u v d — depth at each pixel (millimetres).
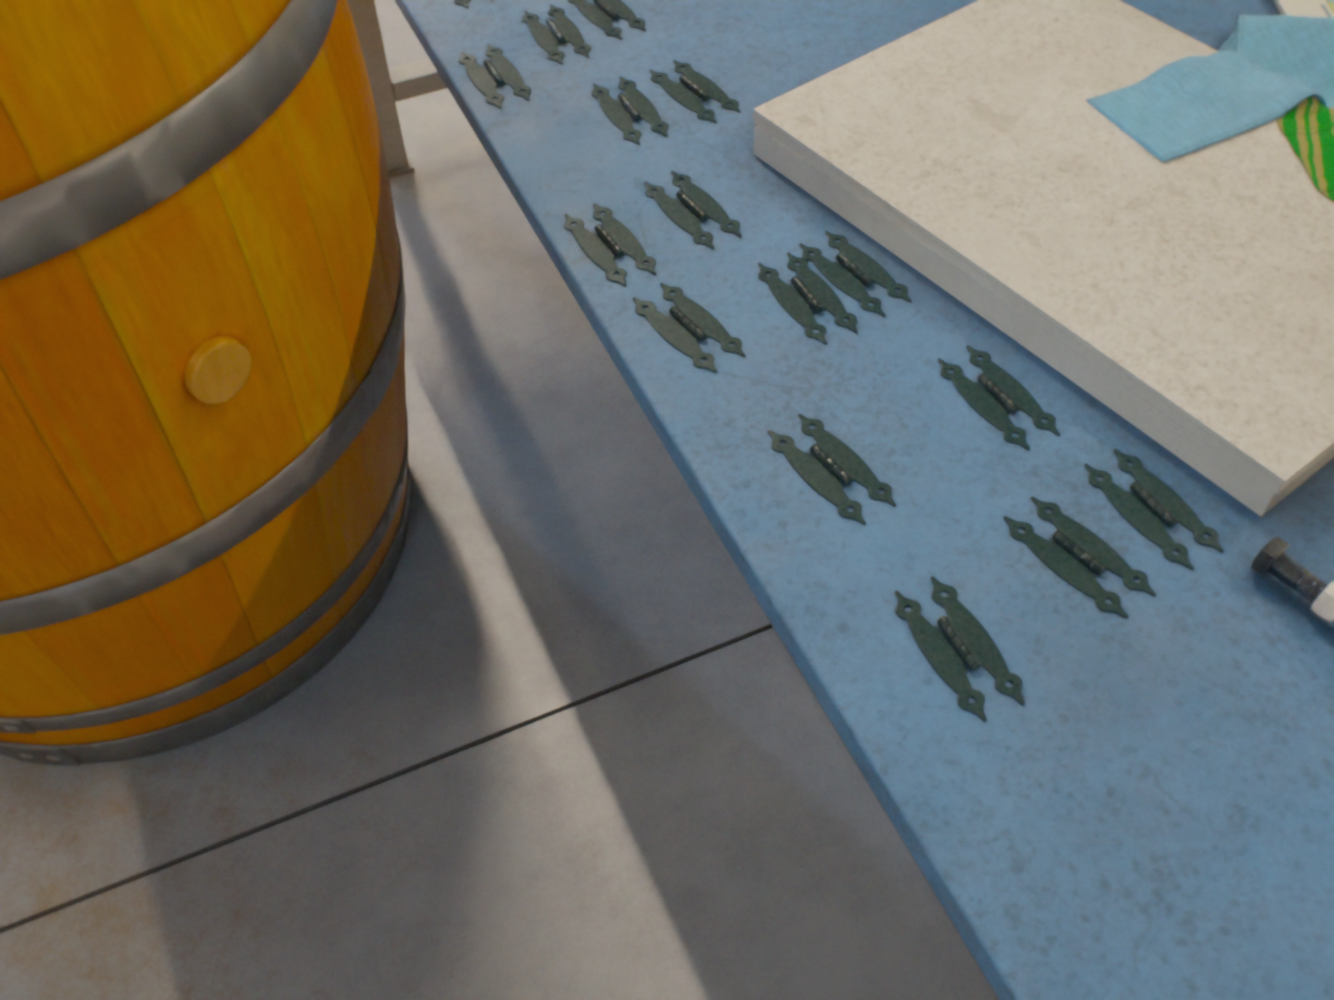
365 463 1174
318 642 1277
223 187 856
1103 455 758
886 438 770
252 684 1235
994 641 679
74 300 811
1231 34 1033
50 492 895
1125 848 605
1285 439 717
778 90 999
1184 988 563
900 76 947
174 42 788
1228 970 568
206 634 1120
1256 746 637
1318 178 859
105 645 1059
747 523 731
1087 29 982
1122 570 704
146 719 1192
